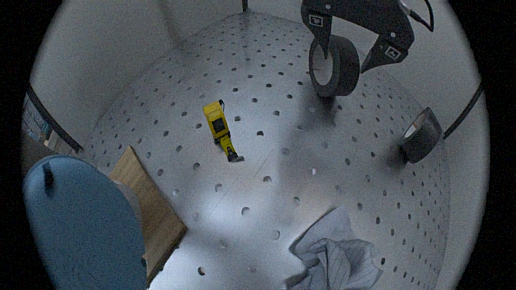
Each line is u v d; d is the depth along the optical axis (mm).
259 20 490
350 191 199
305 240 169
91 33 126
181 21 375
